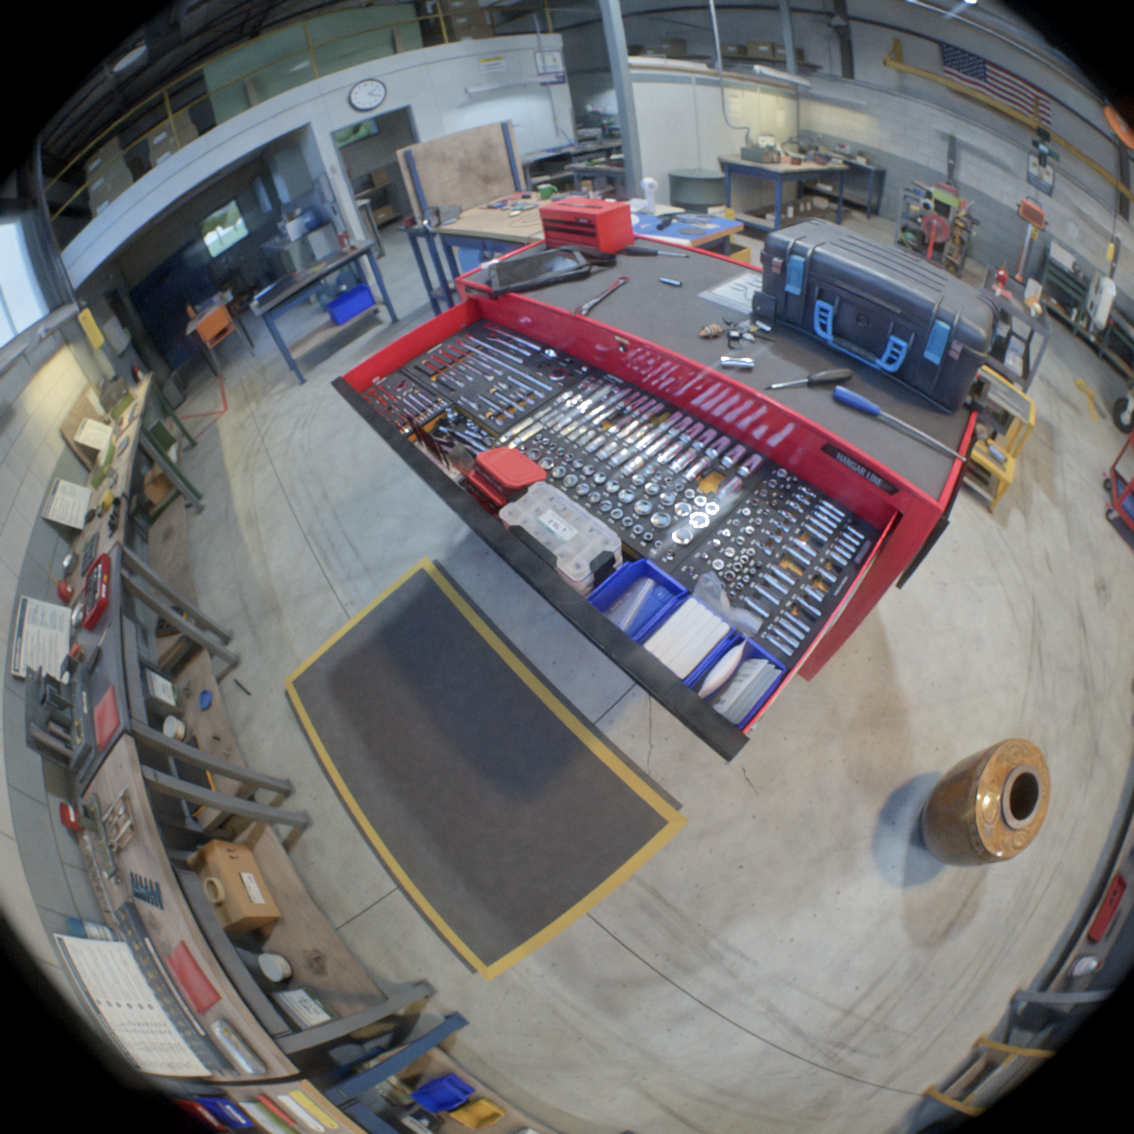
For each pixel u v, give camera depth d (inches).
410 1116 15.65
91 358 77.35
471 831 51.99
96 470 56.81
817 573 29.38
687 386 37.42
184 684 58.90
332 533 84.78
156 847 20.17
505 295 46.33
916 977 28.02
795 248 29.87
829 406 30.33
